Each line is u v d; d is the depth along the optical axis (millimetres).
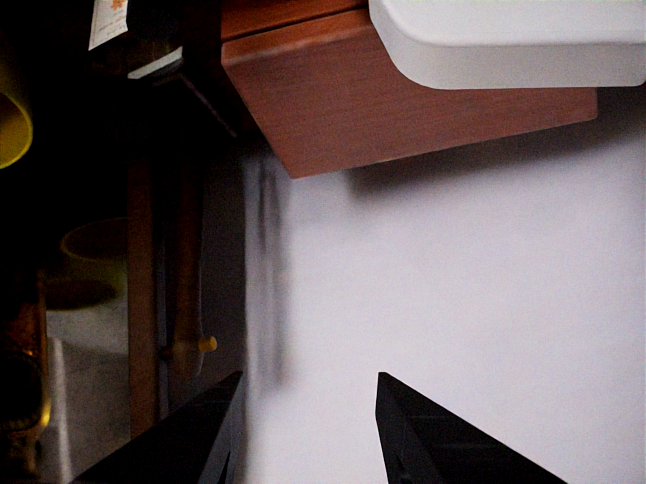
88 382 536
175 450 144
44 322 565
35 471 529
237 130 638
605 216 570
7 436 546
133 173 579
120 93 470
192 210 566
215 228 675
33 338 564
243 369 614
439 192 621
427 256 602
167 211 699
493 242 590
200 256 556
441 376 562
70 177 598
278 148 543
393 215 626
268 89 495
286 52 470
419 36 253
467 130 536
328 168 564
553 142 607
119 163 586
